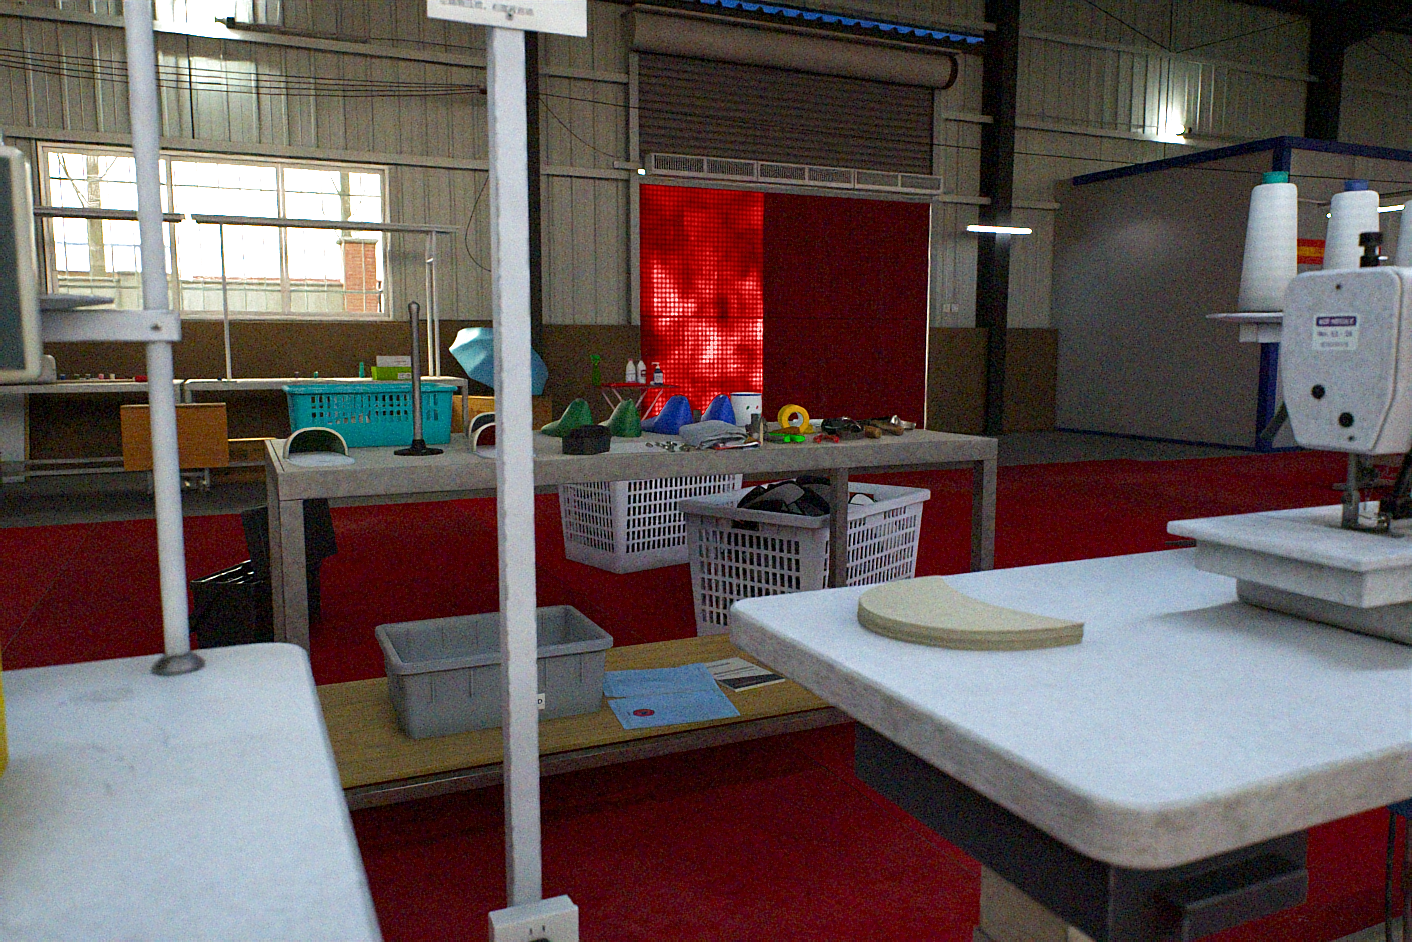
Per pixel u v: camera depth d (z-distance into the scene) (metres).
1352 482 0.969
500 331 0.985
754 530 3.344
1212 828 0.619
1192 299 10.455
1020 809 0.672
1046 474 8.180
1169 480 7.824
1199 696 0.790
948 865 2.055
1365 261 0.944
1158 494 7.099
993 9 11.412
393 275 9.120
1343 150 9.783
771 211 10.462
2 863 0.536
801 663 0.925
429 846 2.132
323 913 0.489
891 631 0.944
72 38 7.952
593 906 1.905
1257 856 0.693
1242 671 0.851
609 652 2.797
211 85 8.376
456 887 1.972
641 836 2.176
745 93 10.243
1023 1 11.625
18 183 0.709
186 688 0.808
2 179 0.703
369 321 9.078
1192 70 12.797
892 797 0.858
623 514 4.604
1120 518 6.128
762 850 2.116
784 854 2.099
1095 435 11.661
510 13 0.953
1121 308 11.288
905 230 11.148
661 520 4.748
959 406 11.683
